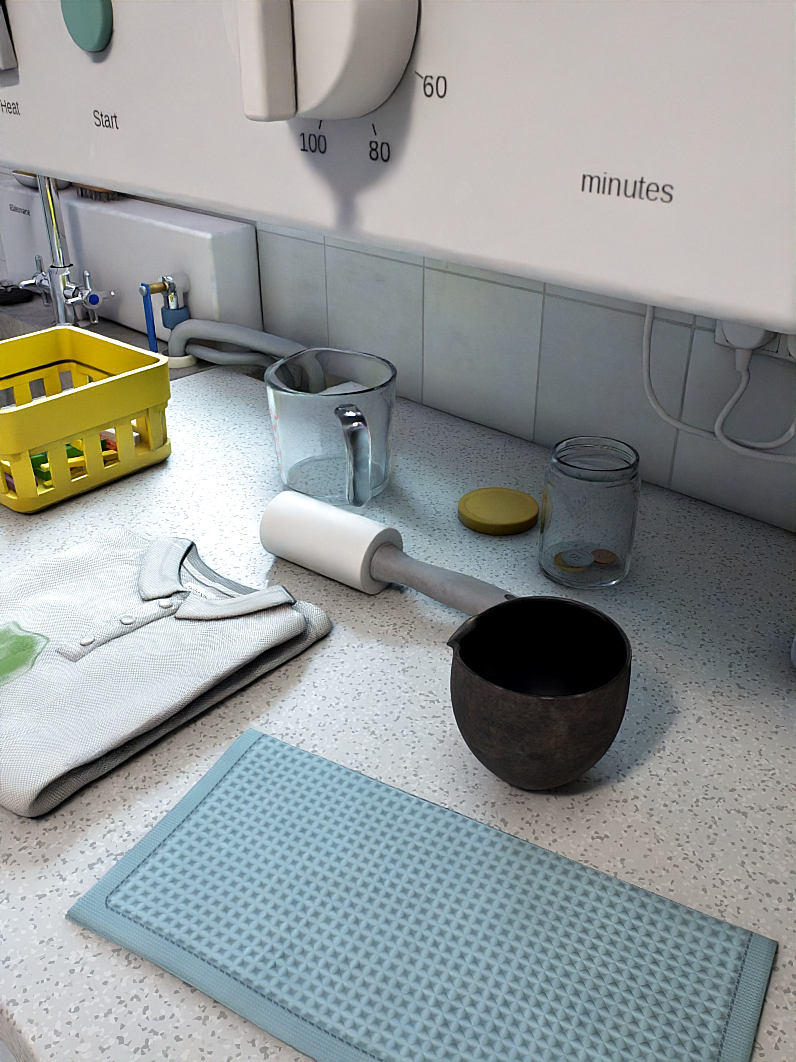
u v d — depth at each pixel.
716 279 0.188
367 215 0.250
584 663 0.537
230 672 0.579
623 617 0.664
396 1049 0.385
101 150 0.329
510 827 0.494
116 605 0.658
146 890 0.456
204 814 0.498
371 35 0.210
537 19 0.196
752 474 0.776
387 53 0.215
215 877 0.463
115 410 0.821
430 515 0.800
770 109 0.170
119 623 0.632
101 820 0.500
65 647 0.611
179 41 0.279
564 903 0.448
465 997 0.406
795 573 0.715
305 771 0.527
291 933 0.435
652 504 0.815
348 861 0.471
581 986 0.410
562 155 0.203
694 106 0.179
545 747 0.466
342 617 0.666
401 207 0.241
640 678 0.604
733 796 0.513
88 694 0.567
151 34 0.287
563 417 0.893
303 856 0.474
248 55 0.216
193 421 0.986
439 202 0.231
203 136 0.287
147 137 0.307
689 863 0.473
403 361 1.019
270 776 0.524
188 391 1.064
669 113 0.183
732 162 0.178
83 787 0.522
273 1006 0.401
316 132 0.252
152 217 1.160
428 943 0.430
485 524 0.766
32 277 1.295
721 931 0.432
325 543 0.681
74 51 0.319
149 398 0.845
